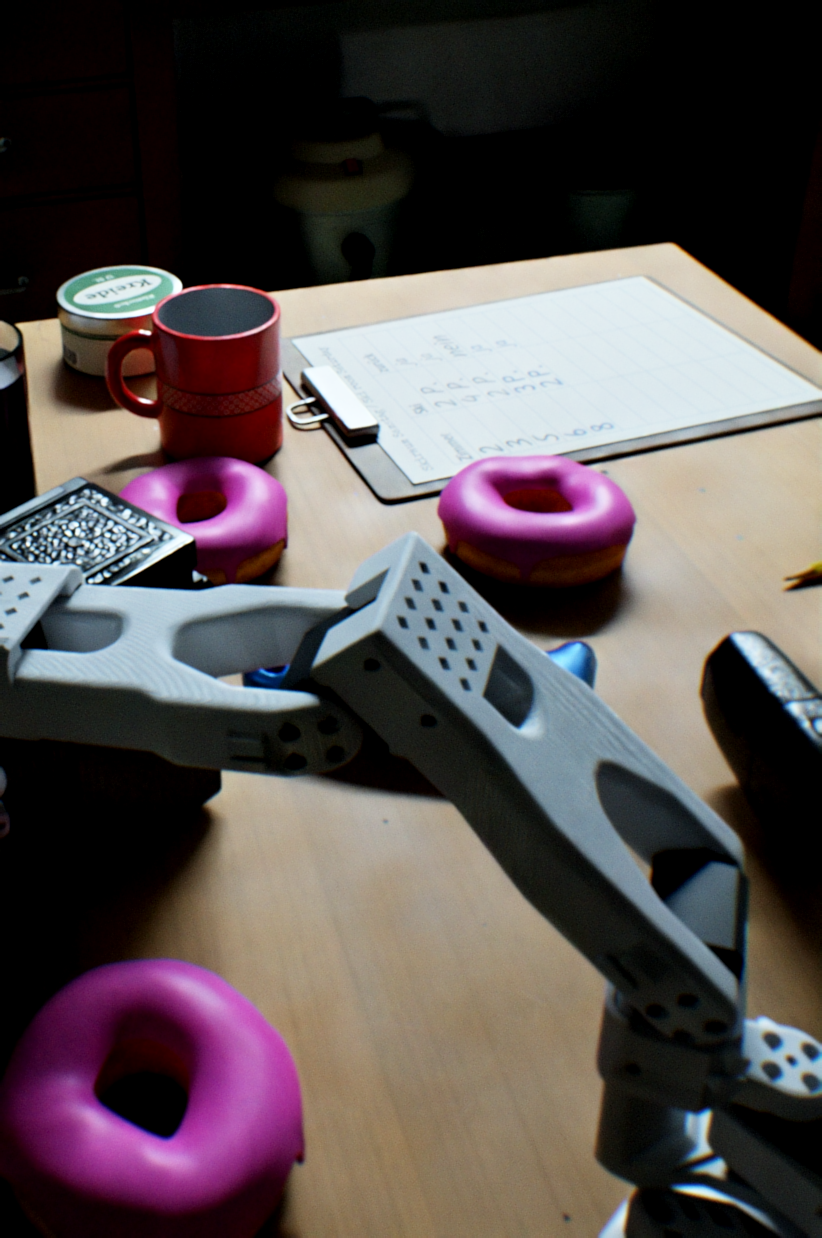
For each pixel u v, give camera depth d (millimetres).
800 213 2366
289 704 355
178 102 2700
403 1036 490
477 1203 436
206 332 881
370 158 2471
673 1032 350
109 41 2051
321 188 2435
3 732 404
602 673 655
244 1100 434
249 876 560
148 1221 404
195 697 366
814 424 845
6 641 393
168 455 864
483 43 2738
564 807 341
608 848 342
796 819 518
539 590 715
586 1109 461
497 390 902
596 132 2822
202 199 2761
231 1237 409
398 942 526
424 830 575
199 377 813
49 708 390
